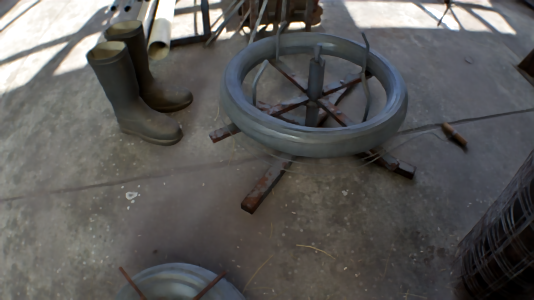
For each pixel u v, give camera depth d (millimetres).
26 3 2535
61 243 803
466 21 2154
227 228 914
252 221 936
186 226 906
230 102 907
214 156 1097
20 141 1078
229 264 837
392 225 947
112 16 1926
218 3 2009
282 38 1167
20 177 948
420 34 1859
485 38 1980
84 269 761
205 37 1617
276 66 1179
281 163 1054
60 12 2125
